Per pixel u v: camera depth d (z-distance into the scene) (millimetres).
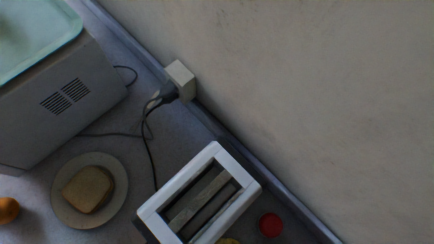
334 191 477
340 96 297
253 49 364
